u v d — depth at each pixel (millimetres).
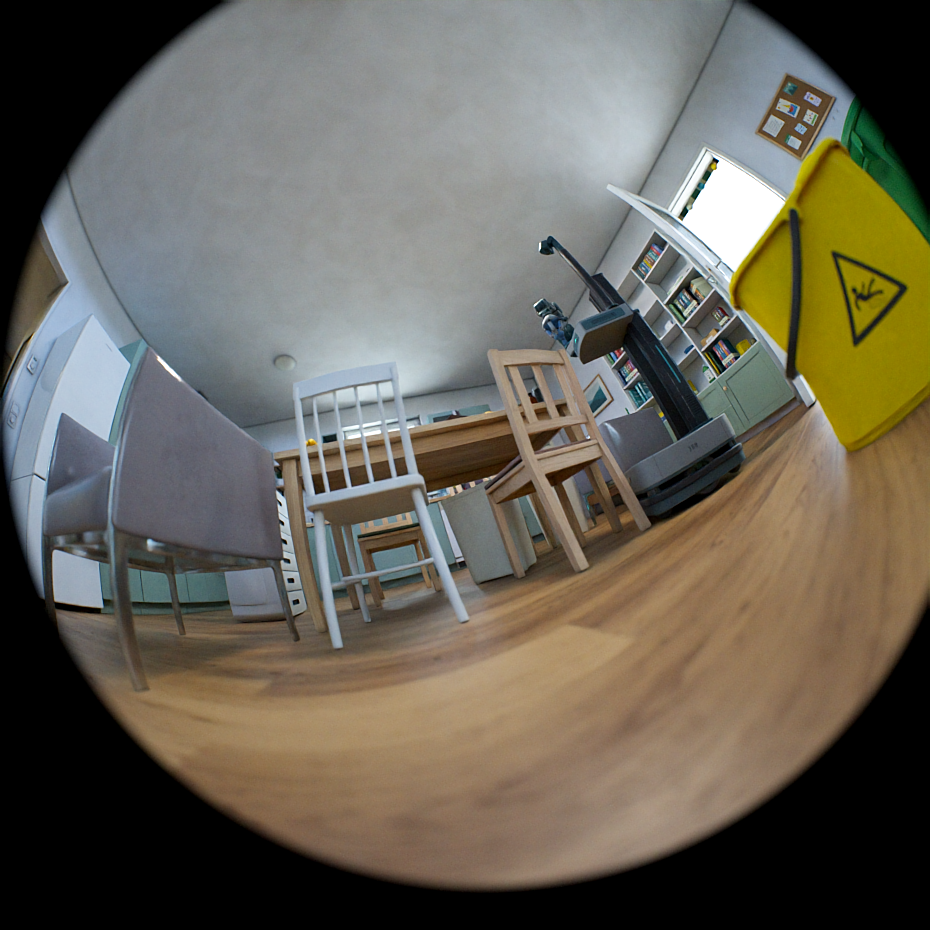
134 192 567
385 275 2595
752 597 172
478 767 101
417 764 107
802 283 264
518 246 2800
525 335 4258
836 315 216
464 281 3020
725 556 315
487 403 4954
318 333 2864
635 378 2911
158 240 1044
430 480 1910
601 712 136
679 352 2557
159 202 817
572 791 58
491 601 807
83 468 254
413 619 806
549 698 188
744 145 1085
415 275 2731
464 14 629
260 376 2970
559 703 173
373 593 1361
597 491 1338
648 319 2694
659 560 503
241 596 1013
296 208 1626
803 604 101
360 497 779
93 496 167
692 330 2257
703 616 205
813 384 299
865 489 129
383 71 936
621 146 1856
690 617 221
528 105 1432
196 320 1888
